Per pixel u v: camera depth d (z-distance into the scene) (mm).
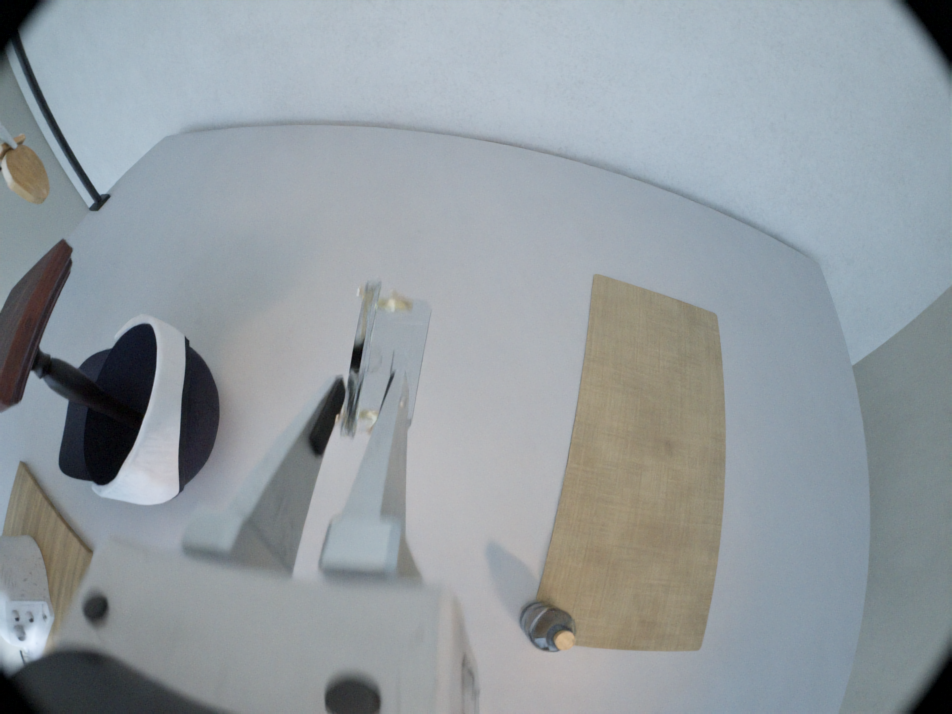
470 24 487
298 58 589
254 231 527
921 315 519
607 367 433
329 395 114
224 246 511
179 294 463
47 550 235
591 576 321
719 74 418
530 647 288
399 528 59
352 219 540
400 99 664
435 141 662
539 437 393
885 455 599
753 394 429
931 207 316
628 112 560
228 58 581
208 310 450
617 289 493
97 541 277
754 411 417
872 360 733
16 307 132
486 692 264
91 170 1009
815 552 317
